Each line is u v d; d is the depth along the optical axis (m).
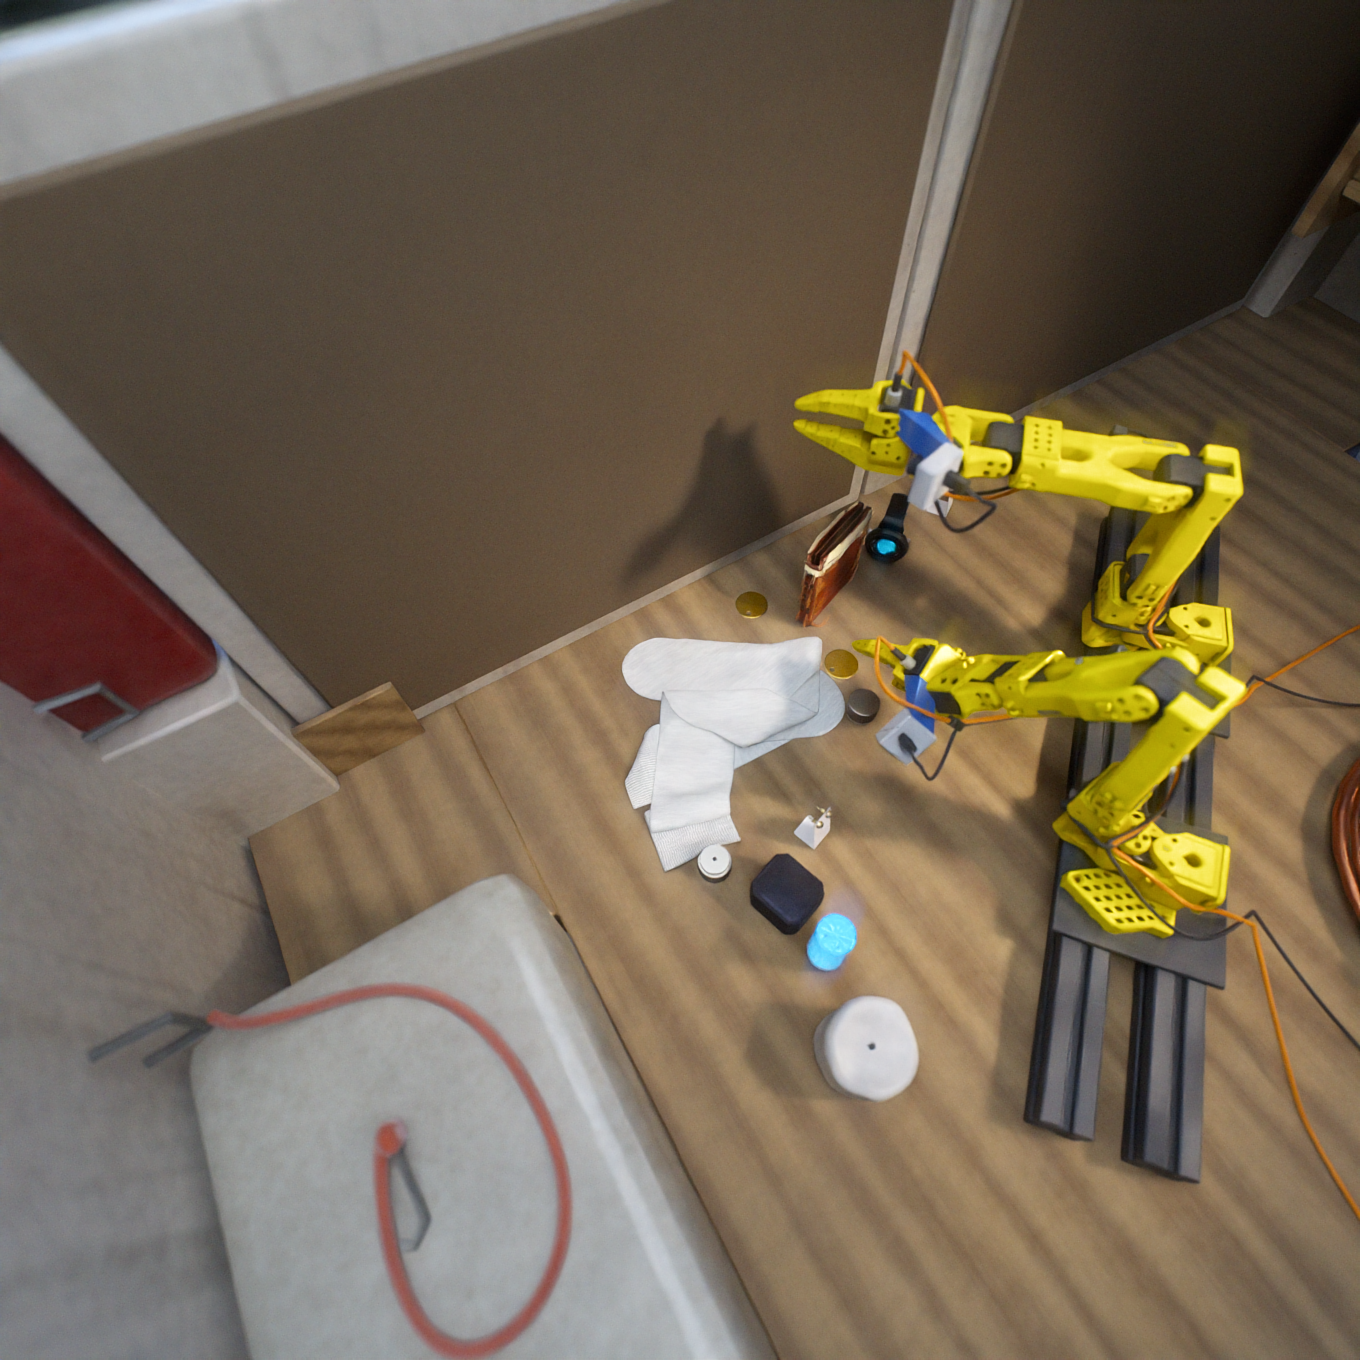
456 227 0.468
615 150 0.482
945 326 0.787
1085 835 0.662
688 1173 0.617
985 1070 0.644
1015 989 0.675
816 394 0.633
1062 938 0.658
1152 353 1.090
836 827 0.757
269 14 0.362
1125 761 0.540
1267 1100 0.625
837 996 0.679
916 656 0.717
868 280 0.681
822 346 0.714
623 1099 0.484
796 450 0.813
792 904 0.680
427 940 0.524
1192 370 1.068
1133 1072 0.627
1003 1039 0.656
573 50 0.429
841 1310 0.569
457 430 0.576
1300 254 1.044
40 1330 0.326
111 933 0.508
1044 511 0.951
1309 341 1.088
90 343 0.415
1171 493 0.581
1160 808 0.592
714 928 0.713
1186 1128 0.584
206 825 0.728
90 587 0.513
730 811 0.770
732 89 0.492
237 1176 0.460
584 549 0.755
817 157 0.561
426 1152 0.460
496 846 0.762
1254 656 0.834
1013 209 0.709
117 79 0.352
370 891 0.745
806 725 0.809
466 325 0.518
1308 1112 0.619
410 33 0.395
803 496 0.886
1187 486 0.588
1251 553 0.904
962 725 0.659
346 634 0.674
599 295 0.553
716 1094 0.644
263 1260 0.437
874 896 0.721
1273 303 1.101
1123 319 0.961
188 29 0.353
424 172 0.436
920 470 0.553
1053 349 0.928
